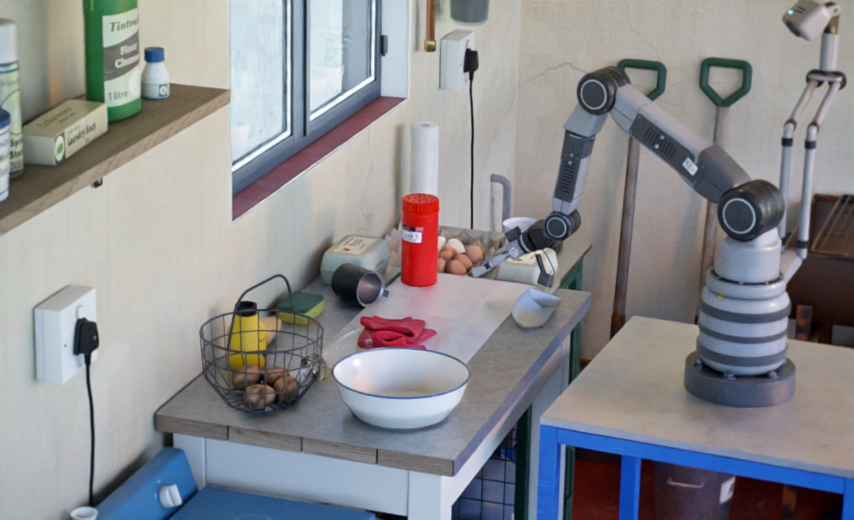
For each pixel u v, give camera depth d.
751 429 3.948
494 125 5.708
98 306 3.614
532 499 4.592
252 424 3.826
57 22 3.363
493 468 4.952
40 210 2.943
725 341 4.037
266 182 4.365
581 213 5.925
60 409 3.530
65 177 3.029
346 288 4.386
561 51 5.809
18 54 3.258
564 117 5.861
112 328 3.674
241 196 4.274
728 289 4.015
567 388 4.112
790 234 5.515
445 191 5.366
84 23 3.263
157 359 3.863
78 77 3.451
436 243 4.500
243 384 3.948
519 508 4.739
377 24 4.925
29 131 3.089
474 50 5.219
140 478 3.703
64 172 3.052
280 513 3.726
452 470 3.709
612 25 5.744
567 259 4.861
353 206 4.740
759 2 5.604
